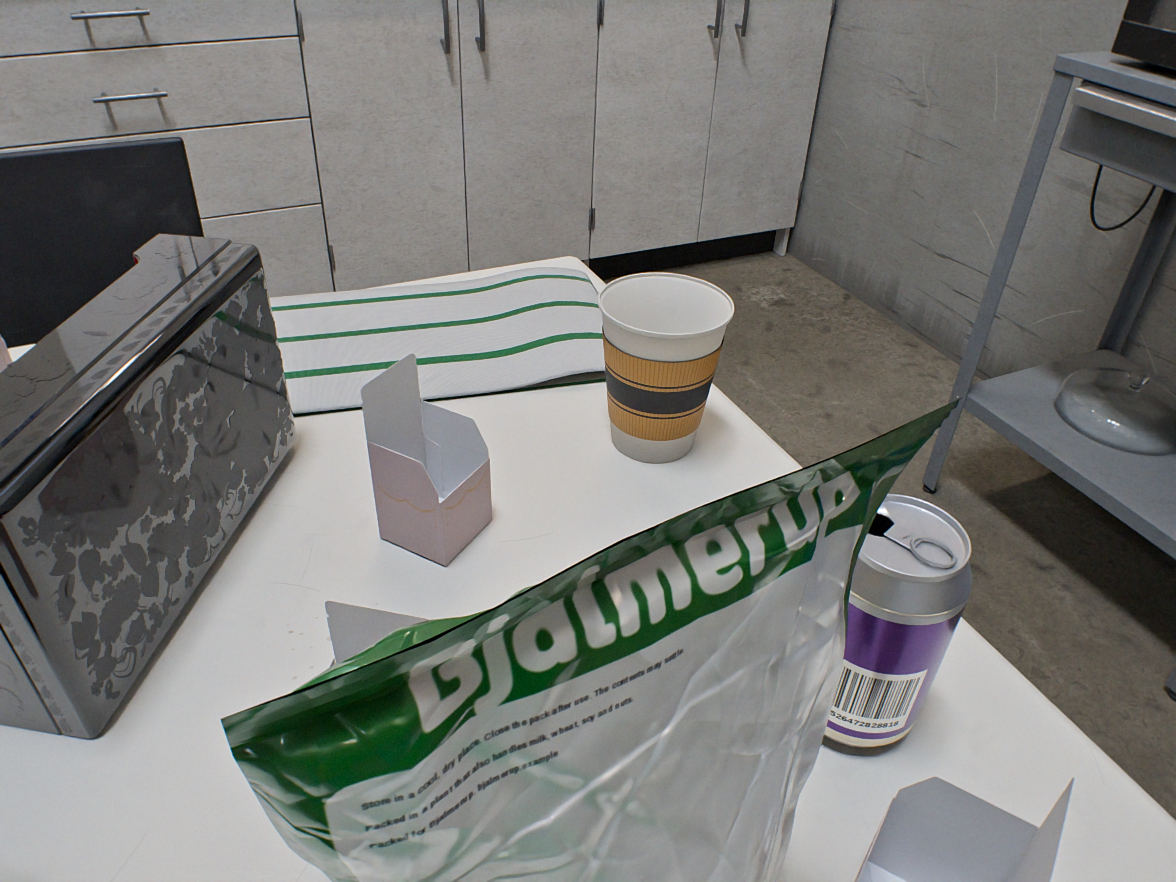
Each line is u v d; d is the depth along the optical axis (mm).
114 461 399
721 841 237
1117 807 402
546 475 596
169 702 433
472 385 679
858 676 388
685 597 189
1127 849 385
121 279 479
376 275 2180
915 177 2219
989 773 416
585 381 695
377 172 2037
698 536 192
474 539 541
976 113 2003
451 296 798
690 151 2374
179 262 498
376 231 2117
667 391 566
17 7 1568
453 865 185
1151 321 1731
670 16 2133
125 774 399
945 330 2245
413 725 157
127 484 411
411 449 538
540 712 179
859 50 2293
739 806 239
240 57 1779
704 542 193
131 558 421
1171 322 1694
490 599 500
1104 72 1240
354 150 1986
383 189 2066
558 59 2073
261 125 1870
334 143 1958
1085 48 1724
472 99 2038
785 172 2554
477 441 523
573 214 2327
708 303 597
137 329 437
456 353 715
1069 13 1737
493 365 703
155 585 444
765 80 2351
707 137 2373
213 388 482
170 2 1671
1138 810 401
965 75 2006
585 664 180
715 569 191
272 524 545
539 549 536
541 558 529
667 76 2220
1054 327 1944
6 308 992
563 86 2116
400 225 2135
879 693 390
